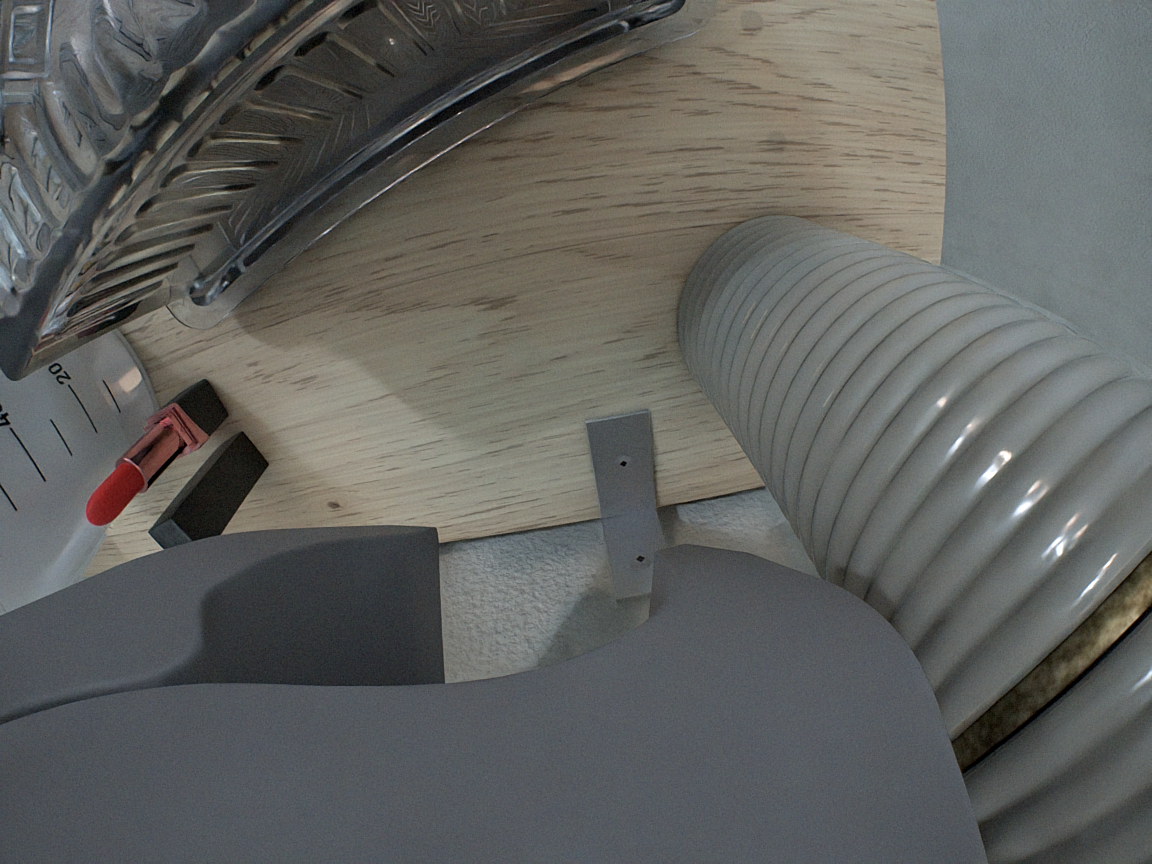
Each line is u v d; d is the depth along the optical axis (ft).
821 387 0.242
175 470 0.596
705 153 0.396
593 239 0.447
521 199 0.424
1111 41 0.359
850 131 0.369
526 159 0.403
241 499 0.520
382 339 0.501
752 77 0.349
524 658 0.545
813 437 0.248
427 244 0.446
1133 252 0.588
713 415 0.562
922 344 0.186
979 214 1.200
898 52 0.309
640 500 0.625
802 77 0.343
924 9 0.272
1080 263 0.804
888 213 0.414
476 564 0.699
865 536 0.193
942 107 0.334
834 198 0.412
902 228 0.422
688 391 0.544
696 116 0.376
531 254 0.455
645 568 0.550
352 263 0.453
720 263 0.408
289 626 0.171
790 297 0.296
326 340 0.499
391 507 0.634
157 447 0.418
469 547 0.734
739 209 0.426
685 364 0.514
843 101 0.352
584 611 0.588
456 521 0.649
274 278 0.455
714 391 0.410
